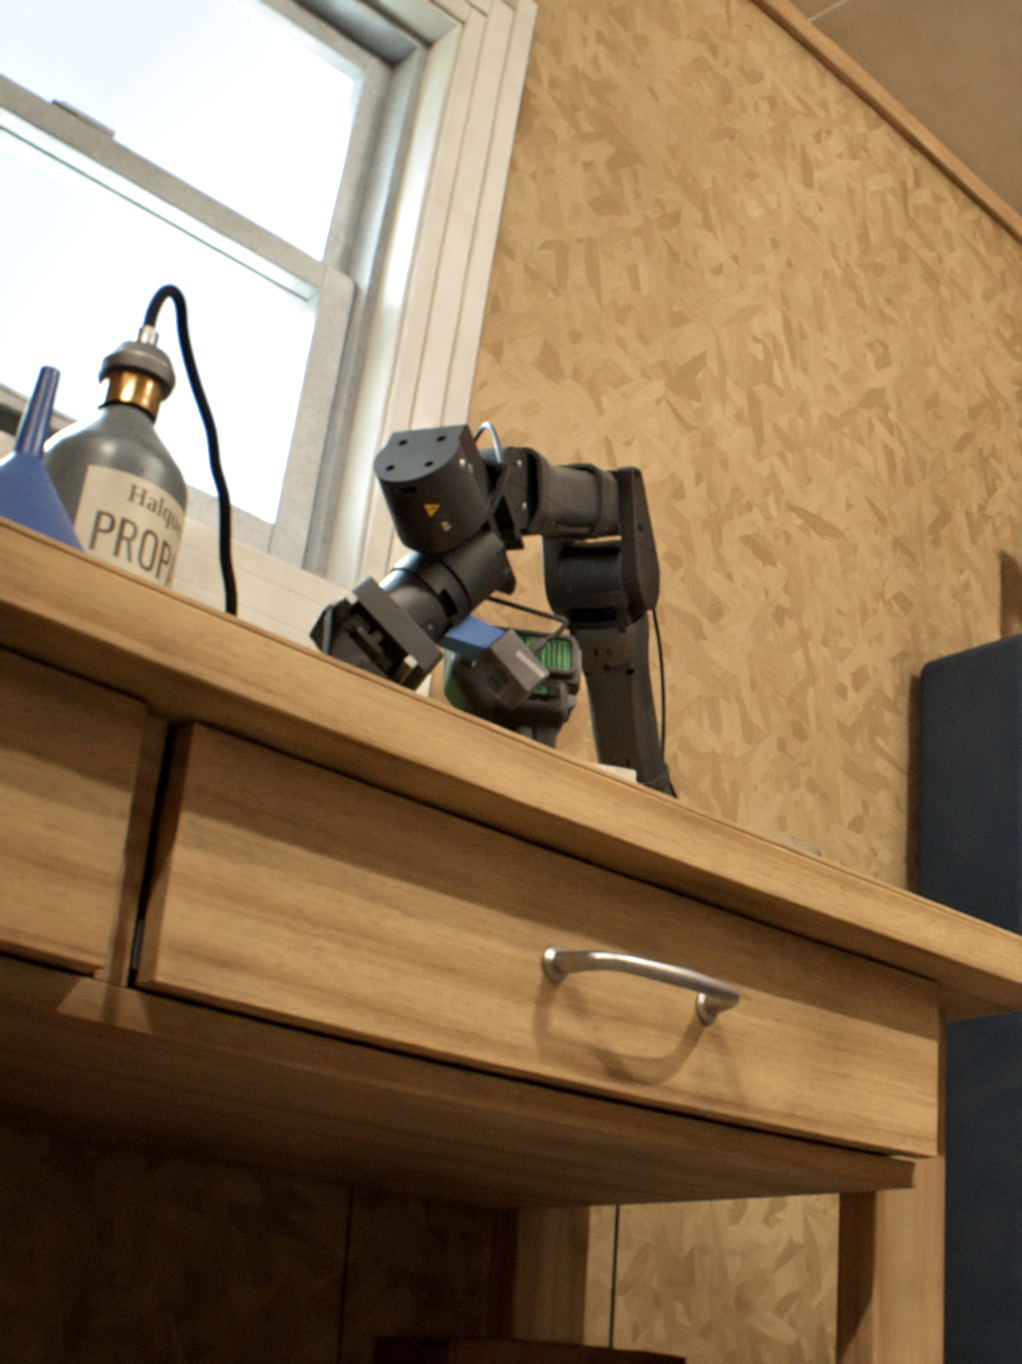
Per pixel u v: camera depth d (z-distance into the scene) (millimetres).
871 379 2419
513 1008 926
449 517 1089
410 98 1837
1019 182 2811
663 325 2055
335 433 1671
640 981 1012
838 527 2273
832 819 2128
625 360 1983
